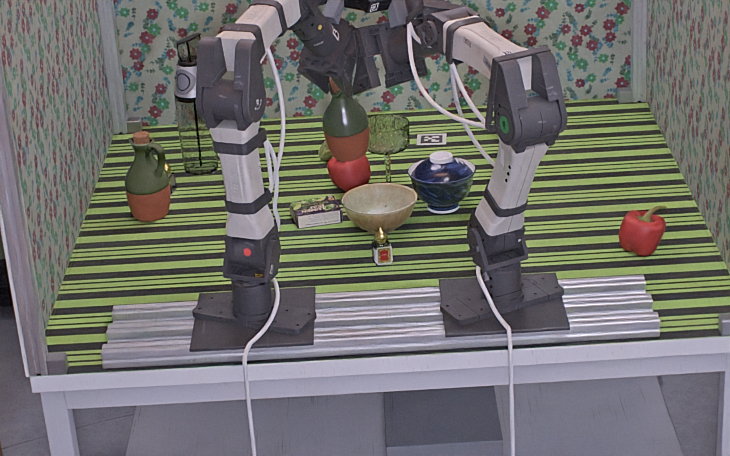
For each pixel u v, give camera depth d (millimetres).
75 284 2889
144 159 3073
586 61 3530
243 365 2522
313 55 2769
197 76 2473
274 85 3548
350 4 2762
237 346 2567
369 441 3390
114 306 2733
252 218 2560
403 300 2704
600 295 2703
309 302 2690
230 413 3527
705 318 2630
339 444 3387
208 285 2853
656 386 3517
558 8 3479
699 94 2937
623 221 2837
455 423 3061
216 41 2460
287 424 3472
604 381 3551
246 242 2596
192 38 3198
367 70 2694
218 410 3542
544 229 2977
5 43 2555
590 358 2585
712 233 2897
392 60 2699
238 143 2493
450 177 3018
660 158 3246
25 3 2719
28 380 4190
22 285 2530
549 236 2948
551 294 2642
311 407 3530
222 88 2467
